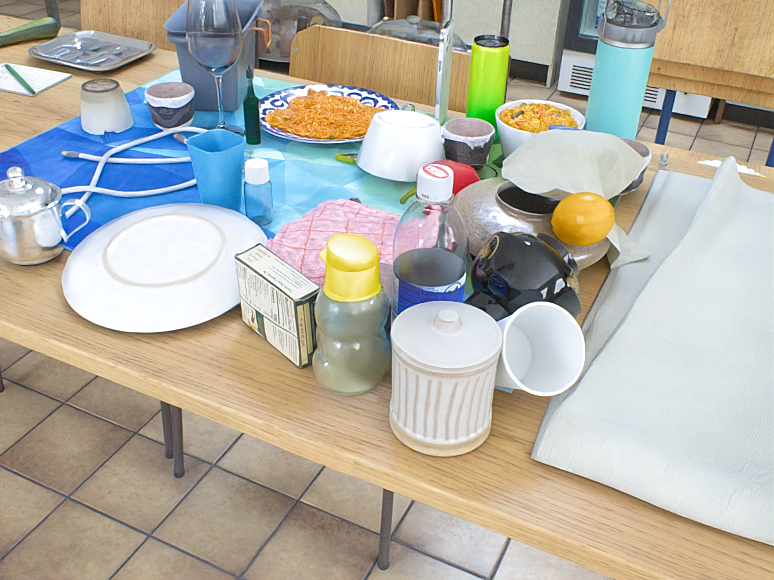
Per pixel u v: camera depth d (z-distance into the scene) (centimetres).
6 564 153.5
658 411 81.5
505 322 77.5
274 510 165.6
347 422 80.2
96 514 163.5
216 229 100.0
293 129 132.3
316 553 157.4
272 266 86.0
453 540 160.8
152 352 88.1
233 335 90.8
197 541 158.9
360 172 123.6
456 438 75.6
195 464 175.0
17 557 154.8
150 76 153.6
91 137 131.1
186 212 103.4
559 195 95.4
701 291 98.6
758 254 106.0
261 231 102.6
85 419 185.1
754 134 324.7
